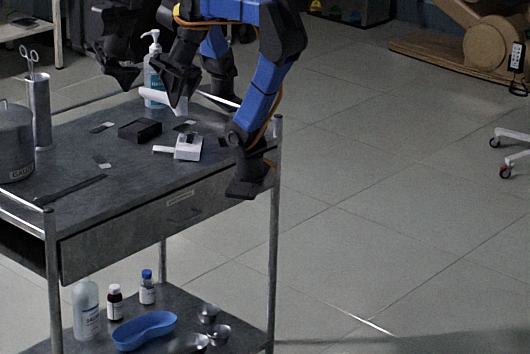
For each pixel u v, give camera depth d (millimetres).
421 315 3568
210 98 2934
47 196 2370
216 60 2834
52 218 2209
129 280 3719
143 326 3018
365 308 3597
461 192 4430
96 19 2482
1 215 2322
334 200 4329
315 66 5801
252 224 4121
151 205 2425
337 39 6242
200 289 3678
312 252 3935
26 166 2452
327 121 5093
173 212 2492
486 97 5445
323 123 5069
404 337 3447
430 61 5870
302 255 3913
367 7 6367
